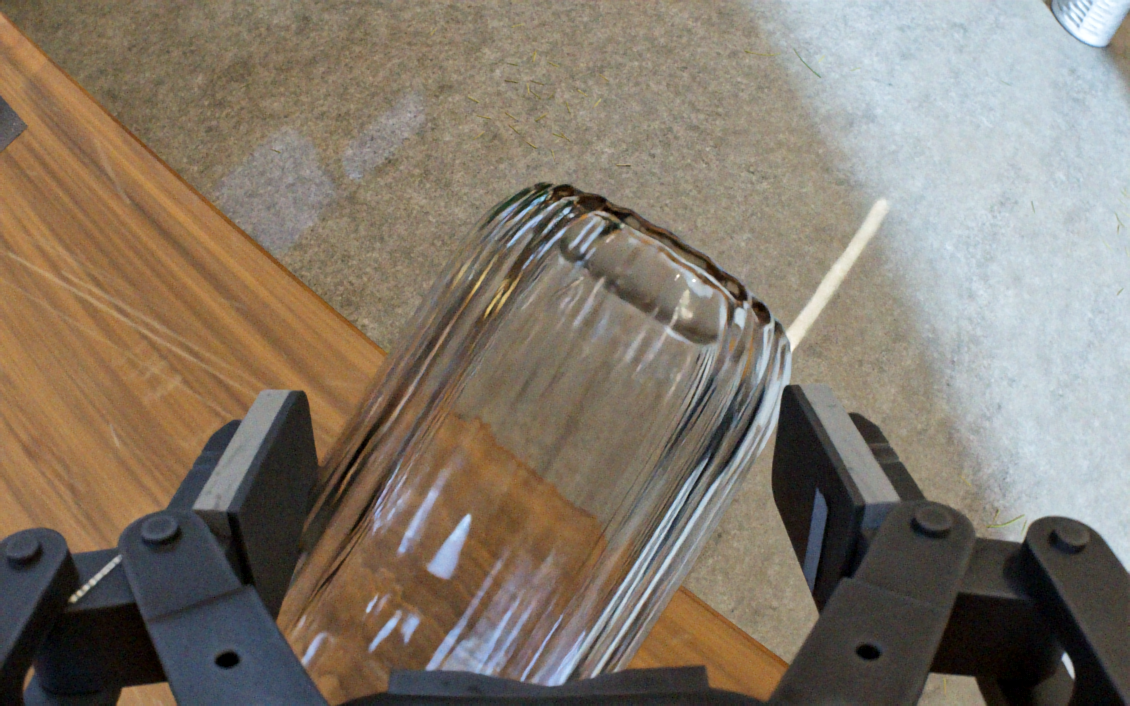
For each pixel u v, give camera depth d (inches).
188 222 10.99
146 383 9.91
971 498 39.20
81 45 53.71
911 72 52.31
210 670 2.64
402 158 48.22
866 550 3.94
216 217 11.02
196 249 10.79
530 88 50.68
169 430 9.64
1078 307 44.29
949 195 47.66
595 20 53.53
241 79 51.36
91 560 3.73
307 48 52.50
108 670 3.56
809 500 4.73
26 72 12.52
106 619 3.46
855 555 4.09
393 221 46.25
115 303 10.42
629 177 47.67
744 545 38.39
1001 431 40.82
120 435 9.59
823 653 2.73
